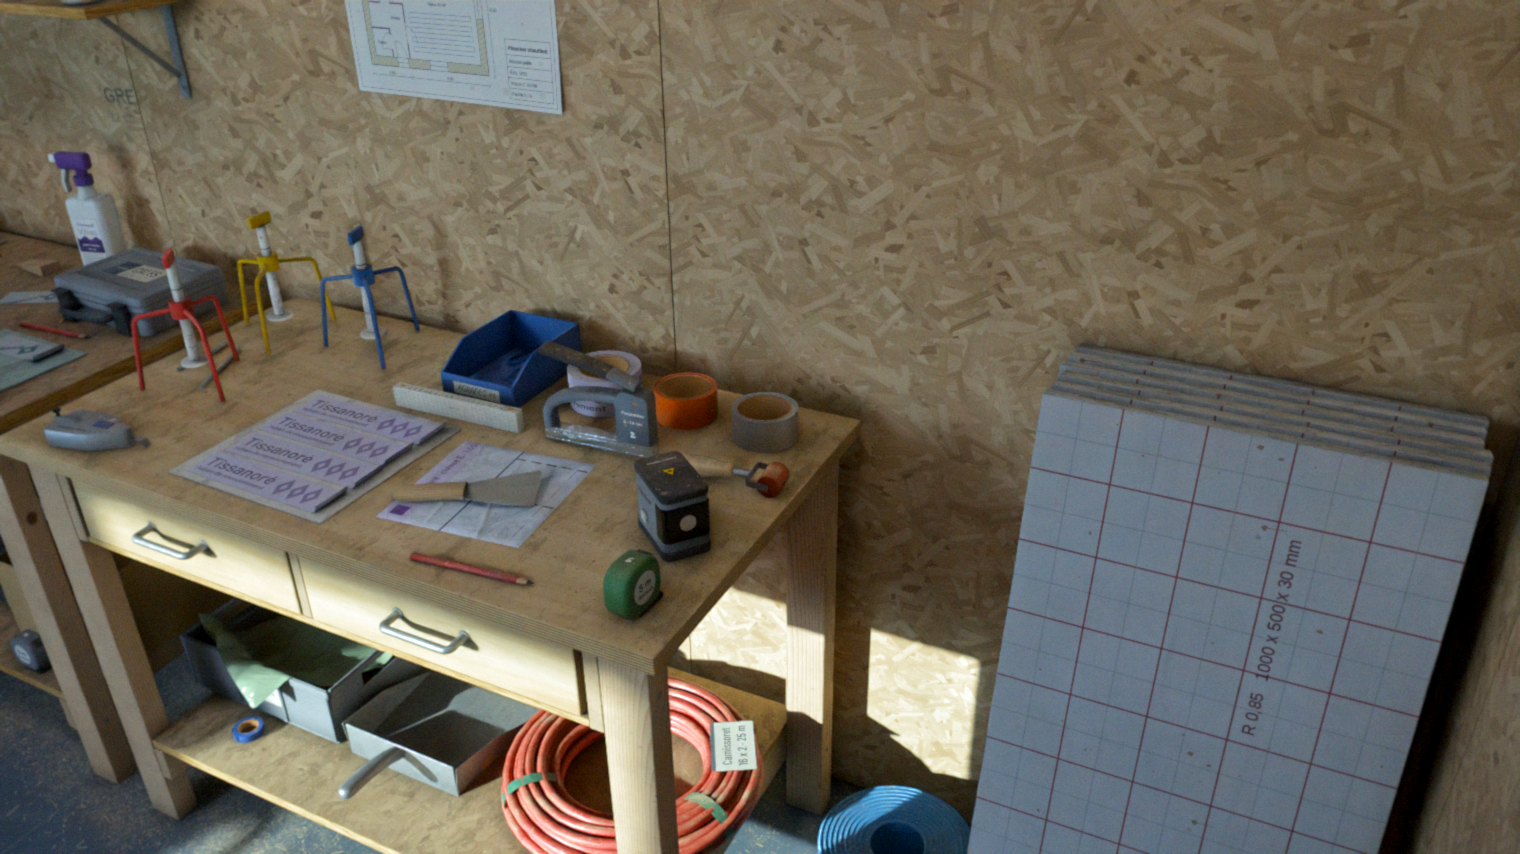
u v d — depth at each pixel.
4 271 2.398
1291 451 1.354
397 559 1.483
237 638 2.168
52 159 2.268
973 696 1.973
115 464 1.698
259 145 2.151
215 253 2.343
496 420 1.776
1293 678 1.418
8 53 2.360
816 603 1.913
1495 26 1.237
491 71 1.845
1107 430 1.442
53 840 2.096
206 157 2.230
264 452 1.718
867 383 1.792
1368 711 1.389
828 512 1.826
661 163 1.781
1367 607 1.360
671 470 1.478
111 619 1.919
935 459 1.798
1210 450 1.394
